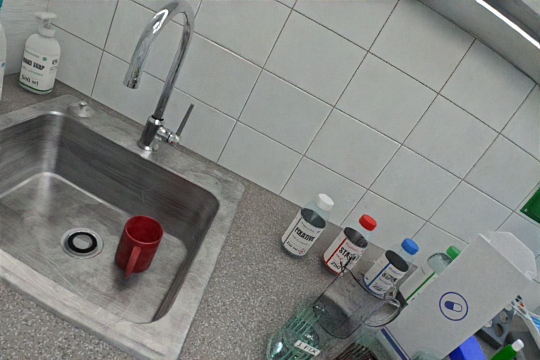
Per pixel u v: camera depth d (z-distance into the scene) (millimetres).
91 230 678
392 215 846
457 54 670
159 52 763
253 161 841
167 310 438
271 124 794
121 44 767
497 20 475
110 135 722
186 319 427
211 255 556
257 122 798
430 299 503
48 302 352
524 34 428
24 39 736
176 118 824
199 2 706
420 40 671
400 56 691
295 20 693
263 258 619
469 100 704
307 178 838
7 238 557
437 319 488
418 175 792
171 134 732
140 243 600
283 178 848
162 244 748
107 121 767
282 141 808
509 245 471
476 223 820
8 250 538
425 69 693
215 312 464
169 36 744
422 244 868
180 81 784
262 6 691
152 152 747
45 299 353
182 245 774
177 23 732
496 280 430
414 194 813
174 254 739
